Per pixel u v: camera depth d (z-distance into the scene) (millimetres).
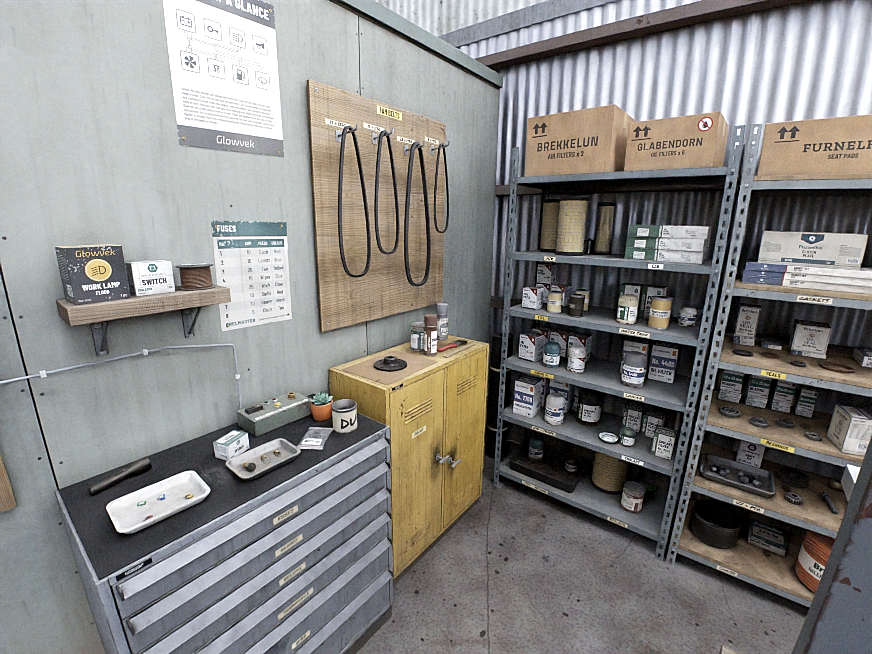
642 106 2127
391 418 1605
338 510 1308
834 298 1396
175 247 1216
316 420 1477
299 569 1212
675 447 2063
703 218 2054
